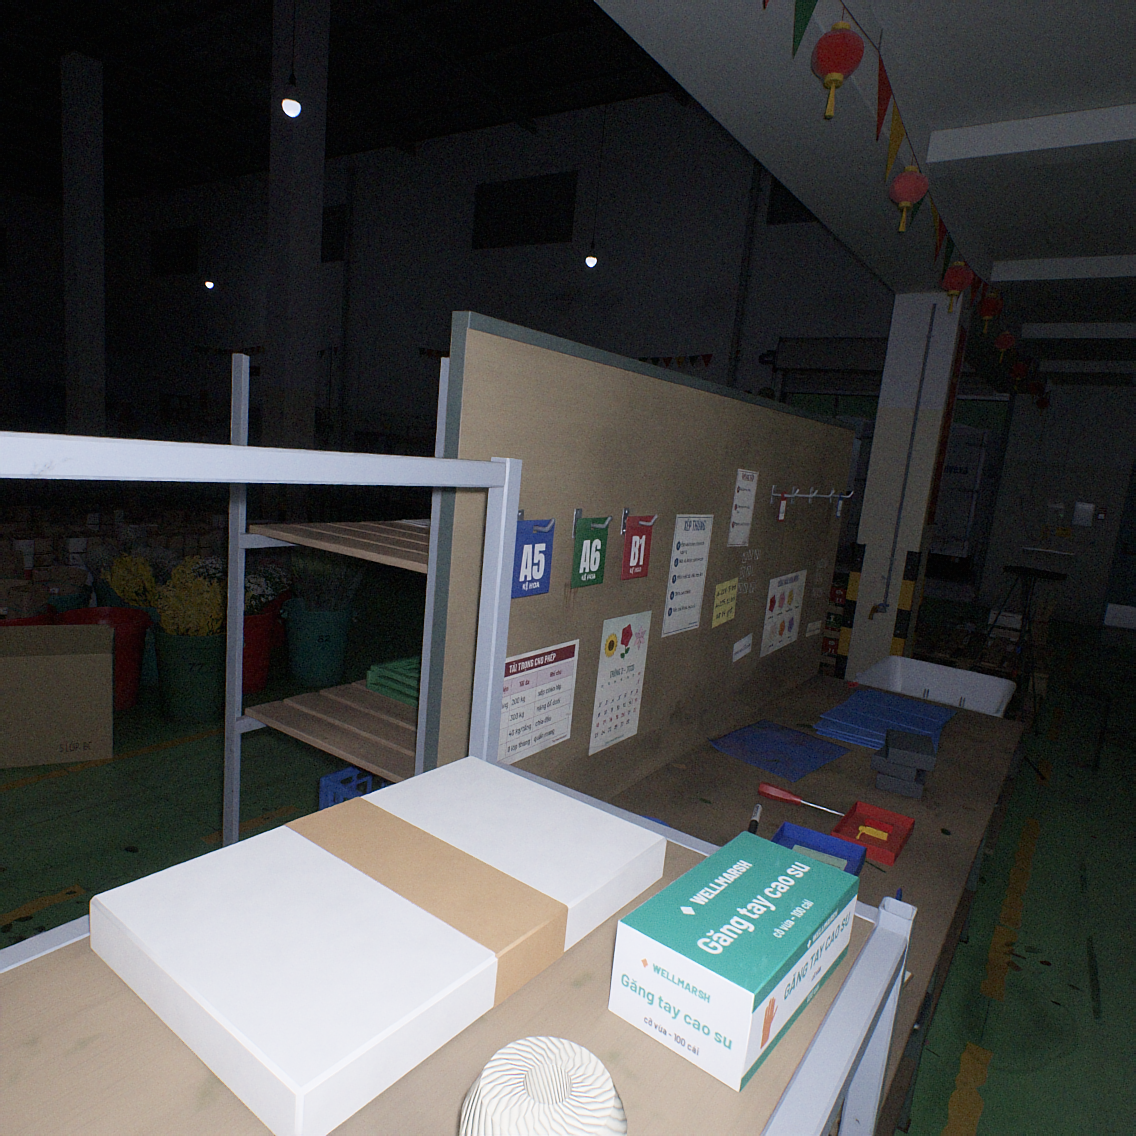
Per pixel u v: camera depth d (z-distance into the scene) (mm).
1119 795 4289
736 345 12142
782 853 700
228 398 20127
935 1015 2377
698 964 534
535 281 14331
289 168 10023
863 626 5213
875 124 2583
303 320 10511
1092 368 7912
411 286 16112
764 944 563
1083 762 4767
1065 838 3688
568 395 1388
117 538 5609
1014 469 10245
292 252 10203
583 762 1663
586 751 1665
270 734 4021
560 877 680
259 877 637
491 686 990
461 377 1167
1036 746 4983
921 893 1498
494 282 14873
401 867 671
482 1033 553
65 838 2888
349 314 17252
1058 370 8077
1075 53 2451
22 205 23020
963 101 2825
